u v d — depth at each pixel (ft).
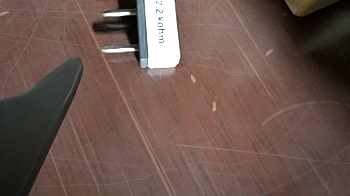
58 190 0.570
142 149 0.595
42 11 0.682
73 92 0.219
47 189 0.571
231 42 0.666
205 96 0.629
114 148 0.595
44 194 0.568
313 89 0.637
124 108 0.619
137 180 0.578
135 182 0.577
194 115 0.617
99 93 0.627
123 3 0.691
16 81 0.632
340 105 0.627
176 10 0.688
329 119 0.618
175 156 0.592
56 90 0.200
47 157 0.588
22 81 0.633
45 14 0.680
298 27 0.680
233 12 0.688
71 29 0.670
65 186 0.573
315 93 0.634
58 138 0.599
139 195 0.570
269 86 0.637
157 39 0.608
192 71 0.645
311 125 0.614
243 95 0.631
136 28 0.673
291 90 0.636
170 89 0.632
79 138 0.600
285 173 0.586
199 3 0.694
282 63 0.653
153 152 0.594
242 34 0.672
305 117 0.619
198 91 0.632
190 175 0.582
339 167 0.590
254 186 0.578
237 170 0.586
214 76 0.642
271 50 0.662
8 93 0.625
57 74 0.215
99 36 0.666
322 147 0.601
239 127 0.611
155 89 0.632
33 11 0.682
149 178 0.579
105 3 0.690
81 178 0.577
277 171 0.586
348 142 0.605
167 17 0.622
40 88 0.188
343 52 0.663
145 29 0.619
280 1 0.699
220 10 0.689
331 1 0.664
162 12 0.626
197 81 0.638
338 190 0.578
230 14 0.687
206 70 0.646
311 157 0.595
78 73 0.246
